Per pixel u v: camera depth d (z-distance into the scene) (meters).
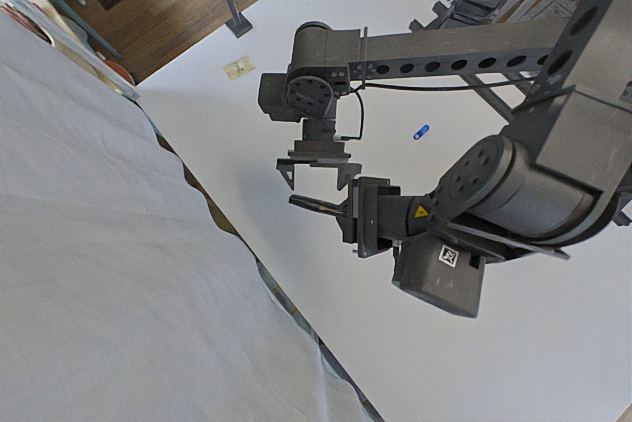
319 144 0.360
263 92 0.336
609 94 0.136
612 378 0.509
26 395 0.106
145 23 1.691
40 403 0.109
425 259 0.187
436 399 0.505
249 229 0.569
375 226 0.271
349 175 0.394
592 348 0.519
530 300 0.537
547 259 0.552
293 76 0.267
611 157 0.129
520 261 0.551
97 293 0.168
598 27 0.132
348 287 0.545
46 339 0.124
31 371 0.112
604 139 0.129
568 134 0.131
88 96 0.423
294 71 0.258
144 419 0.146
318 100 0.290
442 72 0.257
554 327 0.527
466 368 0.515
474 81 0.607
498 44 0.224
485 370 0.514
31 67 0.333
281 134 0.609
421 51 0.240
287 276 0.550
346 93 0.289
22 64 0.321
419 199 0.247
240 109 0.621
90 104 0.419
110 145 0.371
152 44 1.661
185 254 0.309
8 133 0.207
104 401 0.133
